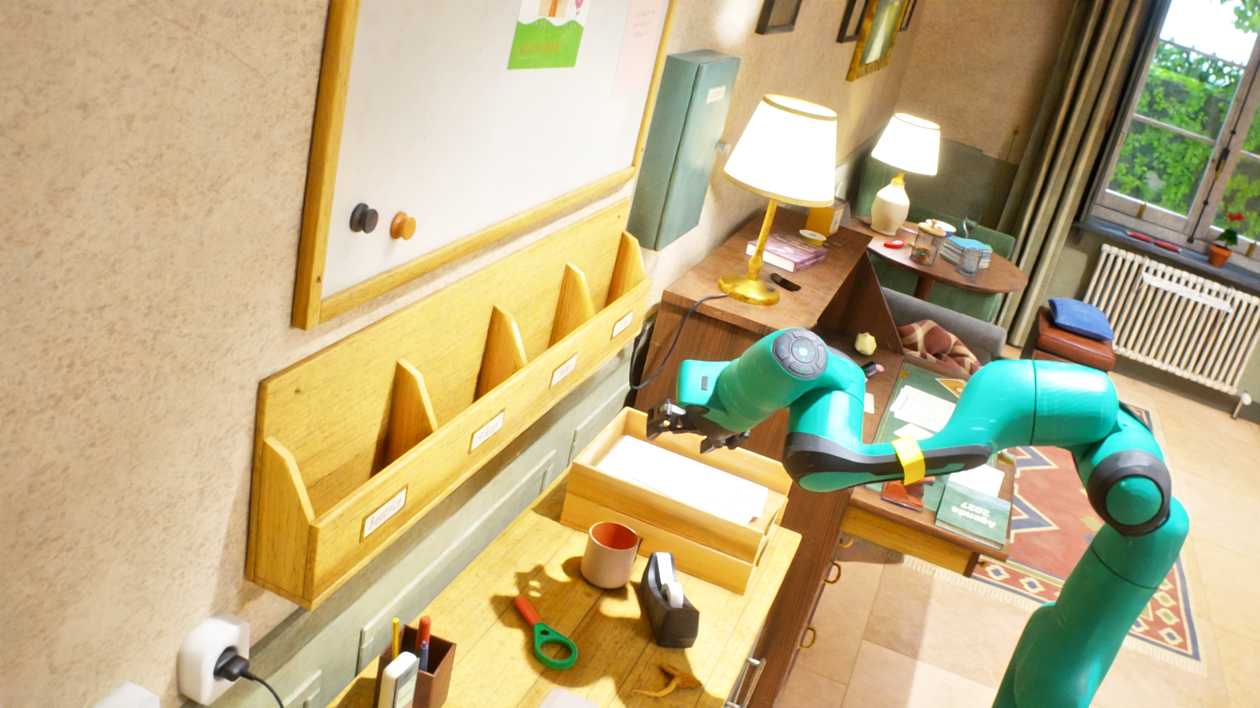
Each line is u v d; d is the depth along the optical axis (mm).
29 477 746
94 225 727
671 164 1865
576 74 1446
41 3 611
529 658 1514
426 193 1167
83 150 692
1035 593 3569
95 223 728
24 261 675
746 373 1356
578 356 1652
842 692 2882
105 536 854
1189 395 5906
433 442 1235
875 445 1338
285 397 1035
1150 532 1303
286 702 1277
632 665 1551
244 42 810
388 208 1100
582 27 1405
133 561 902
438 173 1177
